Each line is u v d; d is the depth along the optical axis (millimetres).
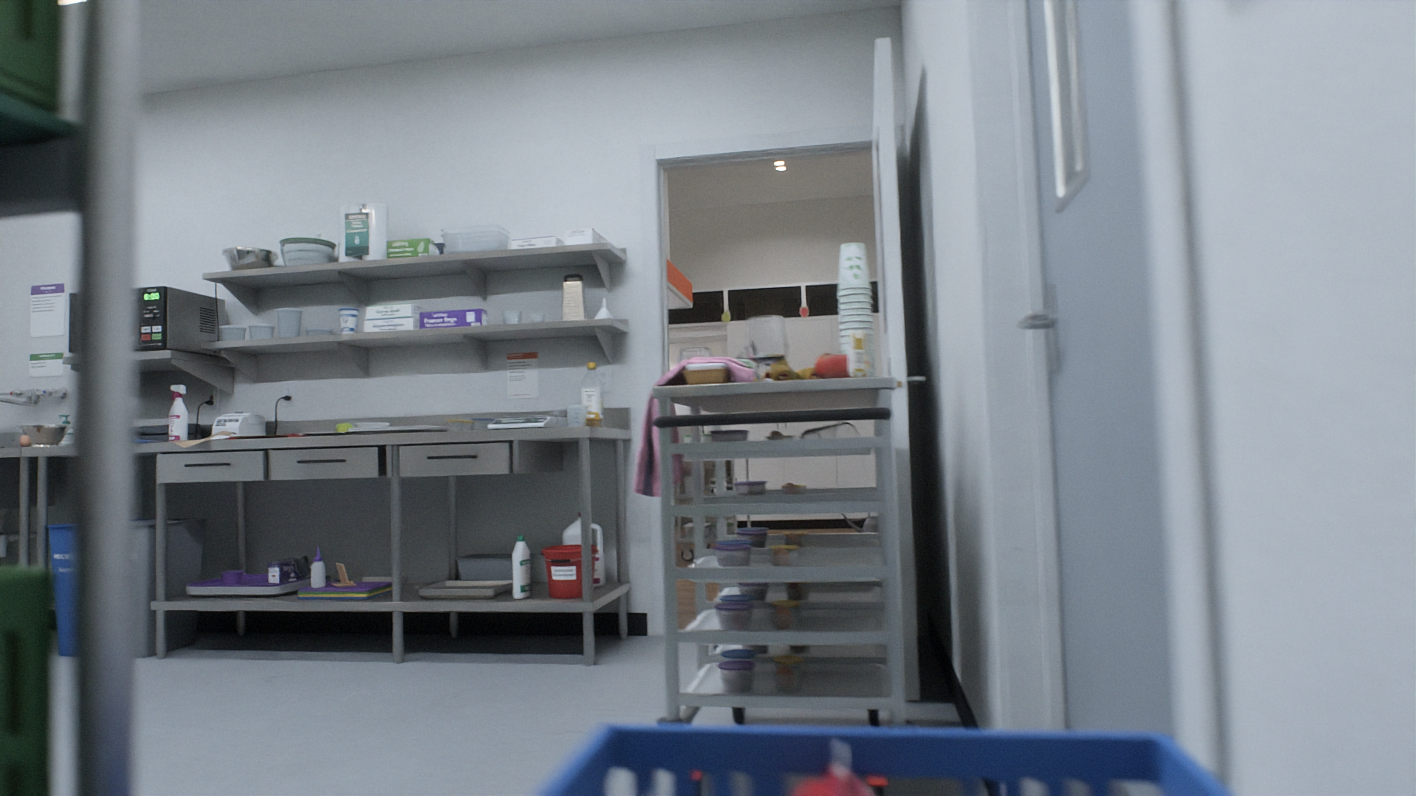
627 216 4013
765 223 9946
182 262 4392
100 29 446
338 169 4273
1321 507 506
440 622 4053
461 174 4162
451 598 3522
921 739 599
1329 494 497
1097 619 1419
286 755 2393
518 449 3427
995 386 1728
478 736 2522
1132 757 576
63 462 4449
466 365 4105
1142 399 1152
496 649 3695
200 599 3693
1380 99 431
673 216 10131
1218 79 621
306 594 3629
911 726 1812
